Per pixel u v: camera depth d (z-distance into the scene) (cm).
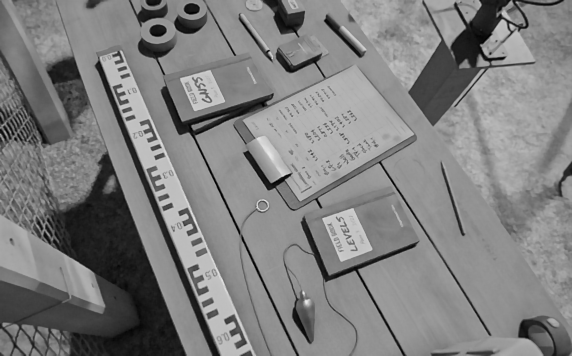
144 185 73.9
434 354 64.4
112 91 78.8
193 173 76.1
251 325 66.0
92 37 86.8
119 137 77.4
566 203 175.2
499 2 89.7
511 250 77.3
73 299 79.0
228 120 82.0
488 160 179.6
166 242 70.0
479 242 77.2
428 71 119.8
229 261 69.9
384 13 211.1
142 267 142.3
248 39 91.6
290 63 88.1
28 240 66.7
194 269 66.2
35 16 183.8
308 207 76.0
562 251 164.8
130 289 138.7
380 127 85.0
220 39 90.6
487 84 198.9
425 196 80.0
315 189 77.1
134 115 77.0
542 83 204.6
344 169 79.7
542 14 229.0
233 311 64.2
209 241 71.0
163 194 71.0
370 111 86.5
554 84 205.6
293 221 74.5
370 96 88.1
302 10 91.7
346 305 69.2
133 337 132.4
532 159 182.9
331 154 80.8
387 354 66.6
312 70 90.1
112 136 77.3
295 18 92.9
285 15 92.6
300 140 81.4
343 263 70.6
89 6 90.4
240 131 80.8
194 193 74.4
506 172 178.0
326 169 79.2
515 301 73.0
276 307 67.8
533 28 222.4
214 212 73.3
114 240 145.1
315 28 95.5
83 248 142.5
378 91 89.4
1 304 62.0
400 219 75.7
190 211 70.3
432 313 70.3
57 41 179.1
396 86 91.0
